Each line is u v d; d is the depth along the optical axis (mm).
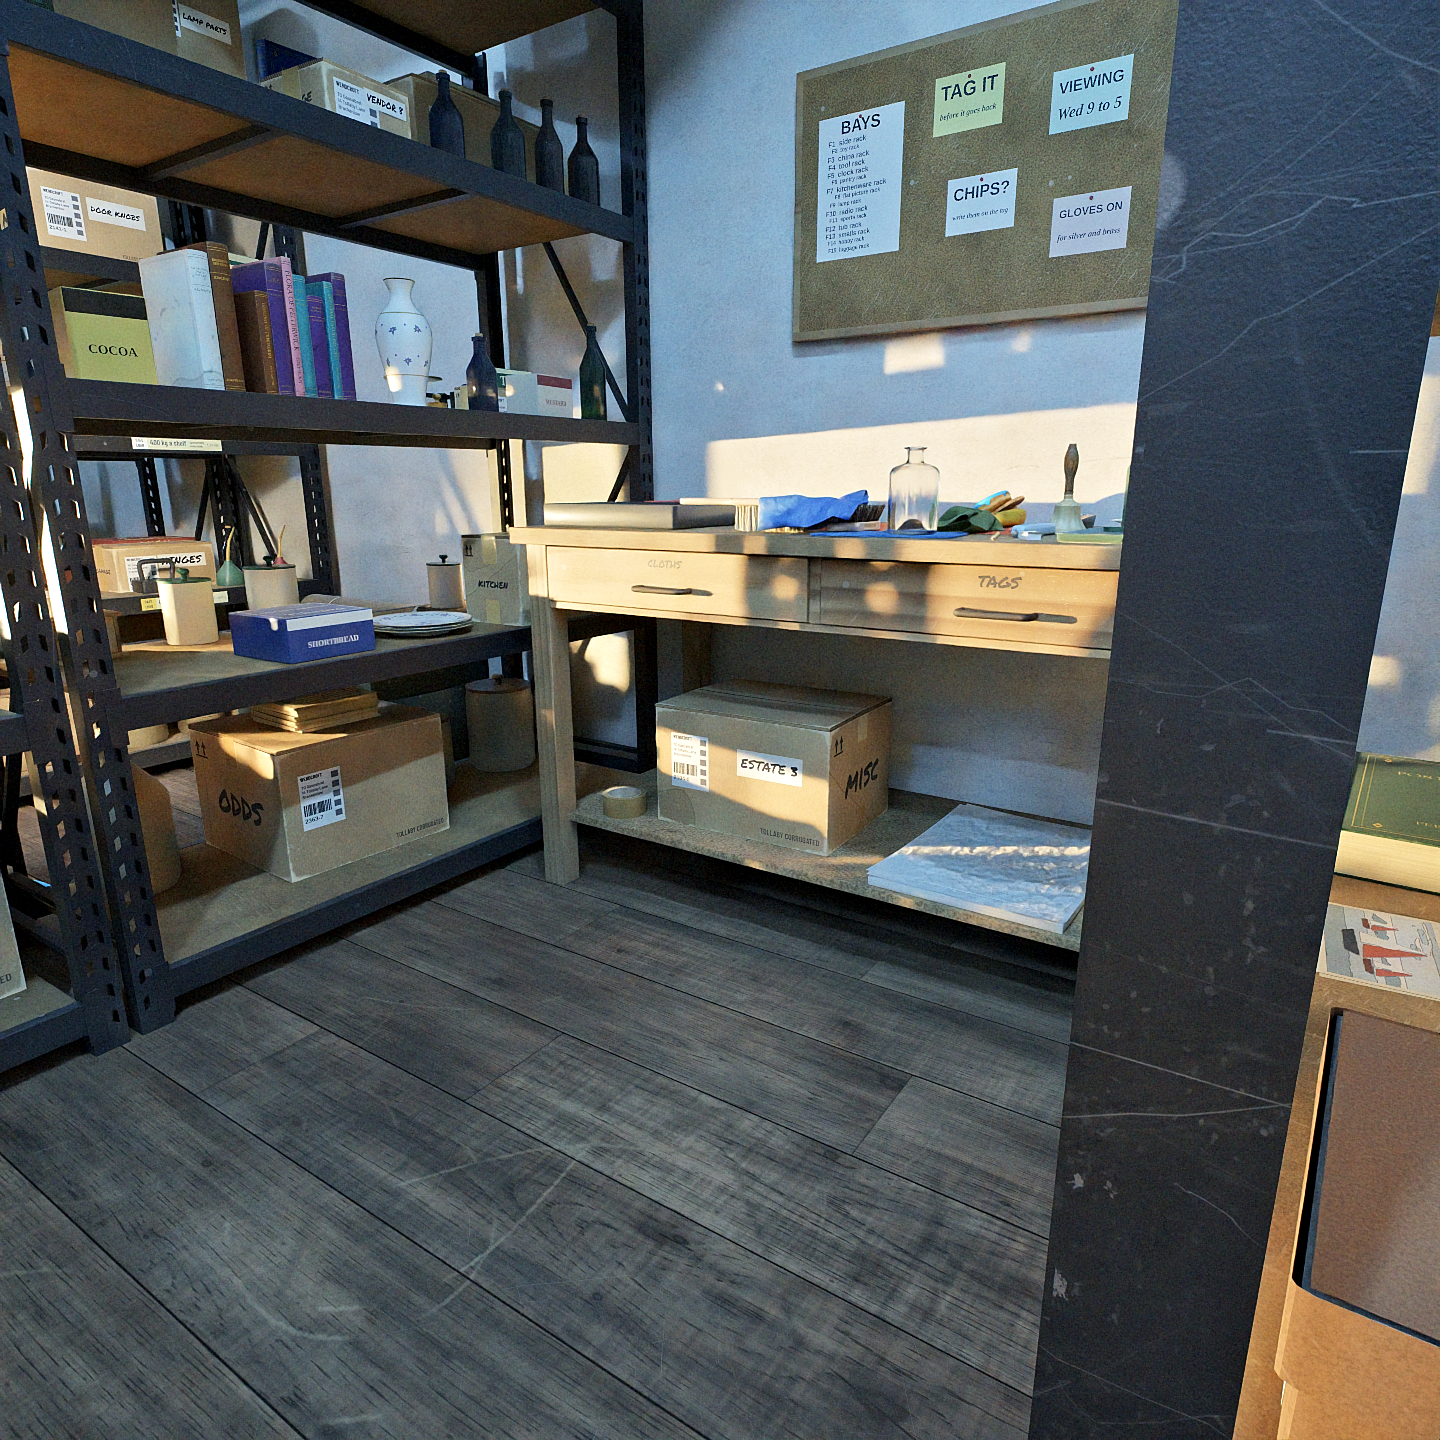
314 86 1727
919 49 1994
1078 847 1949
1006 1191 1279
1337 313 144
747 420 2455
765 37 2207
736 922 2066
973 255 2023
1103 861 183
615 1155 1350
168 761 3124
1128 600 170
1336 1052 396
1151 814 176
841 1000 1753
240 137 1747
